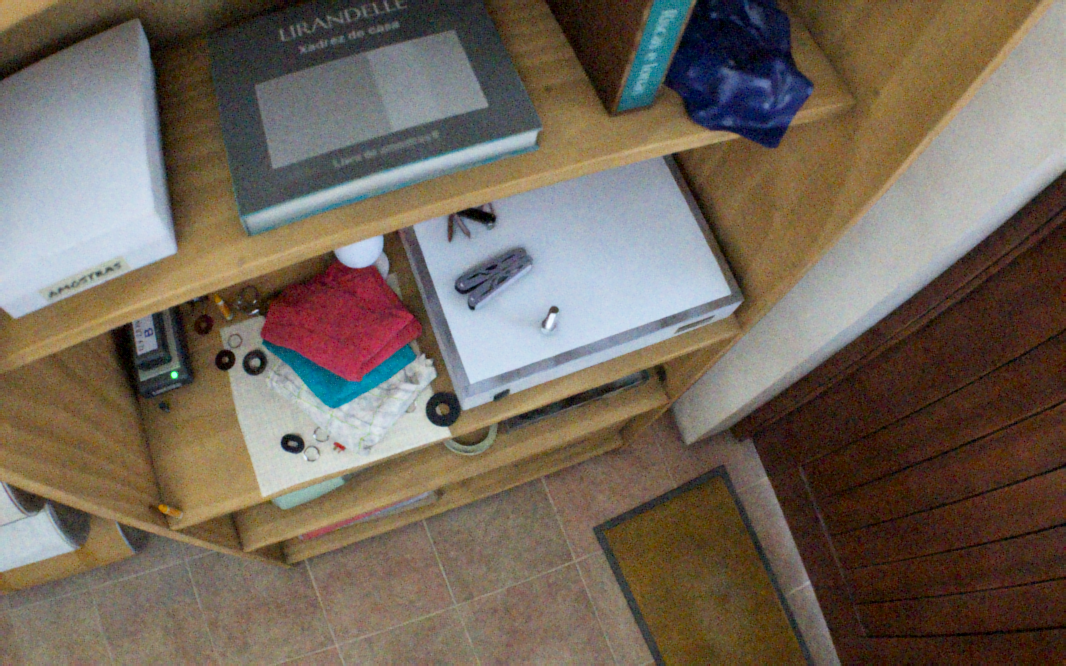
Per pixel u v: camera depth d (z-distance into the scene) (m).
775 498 1.858
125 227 0.461
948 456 1.159
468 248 0.968
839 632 1.683
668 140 0.610
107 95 0.489
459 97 0.564
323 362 0.889
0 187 0.453
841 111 0.668
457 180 0.573
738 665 1.691
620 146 0.601
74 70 0.495
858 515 1.498
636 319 0.962
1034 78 0.593
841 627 1.668
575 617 1.705
